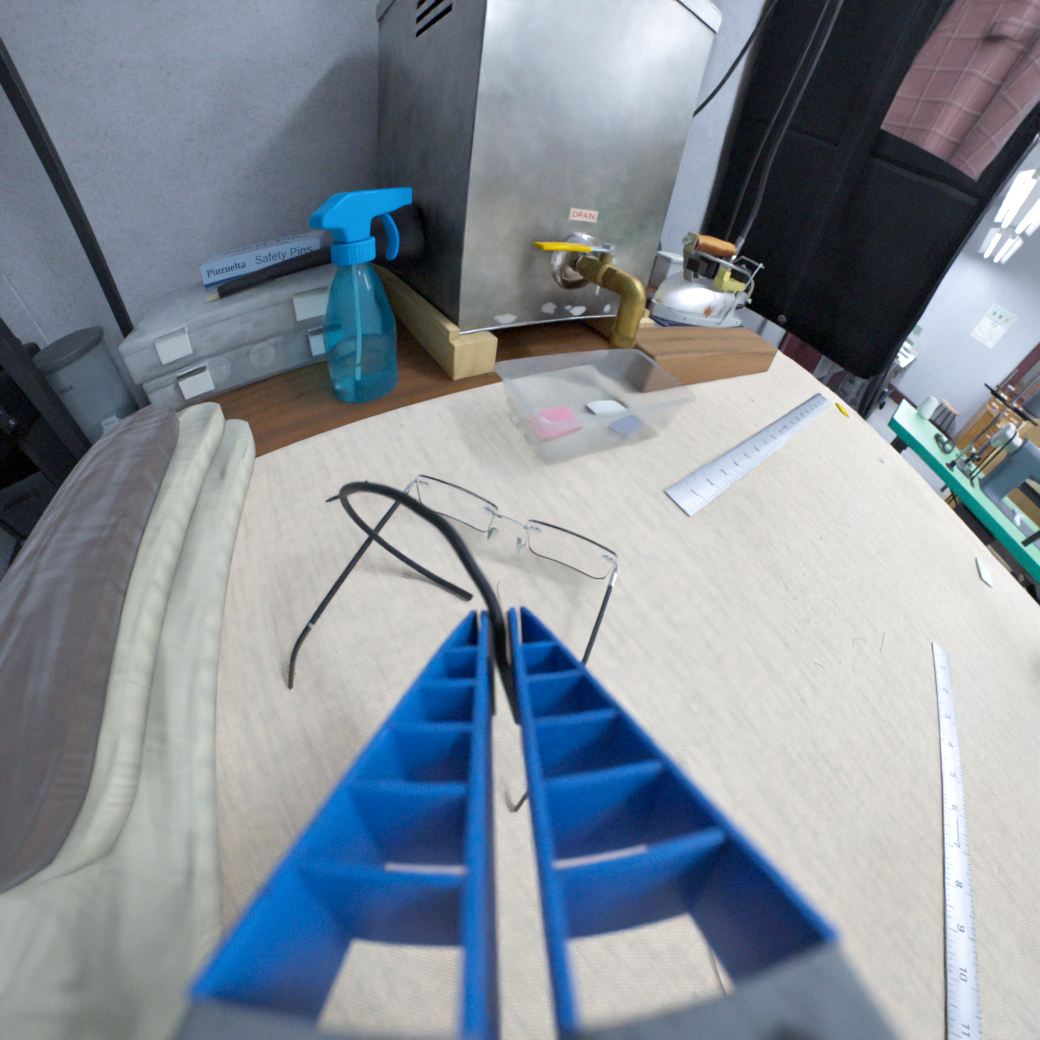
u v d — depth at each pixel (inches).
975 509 26.54
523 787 5.87
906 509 13.13
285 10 7.17
